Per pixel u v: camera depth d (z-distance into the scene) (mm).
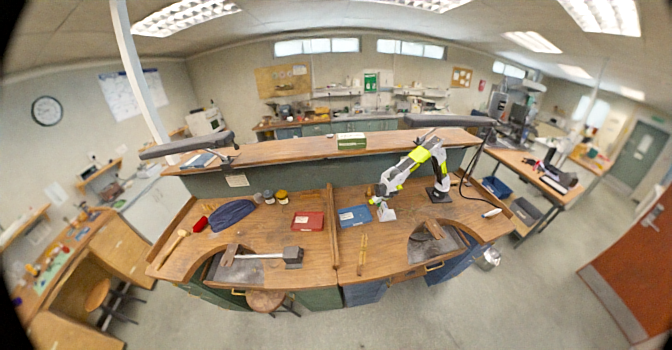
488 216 714
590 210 1353
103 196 753
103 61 645
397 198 920
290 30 2131
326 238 705
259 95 2674
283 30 2078
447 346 733
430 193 909
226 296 717
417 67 2814
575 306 554
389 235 707
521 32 1198
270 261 594
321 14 1623
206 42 1704
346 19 1860
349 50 2596
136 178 1209
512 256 1220
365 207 864
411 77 2922
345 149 772
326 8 1453
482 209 783
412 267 706
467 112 3537
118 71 865
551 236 1260
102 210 656
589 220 1218
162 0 520
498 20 1145
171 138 1874
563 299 665
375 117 2691
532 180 1100
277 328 904
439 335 814
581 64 1164
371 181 1045
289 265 578
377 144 817
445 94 3040
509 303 858
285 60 2441
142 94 469
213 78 2314
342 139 740
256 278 701
